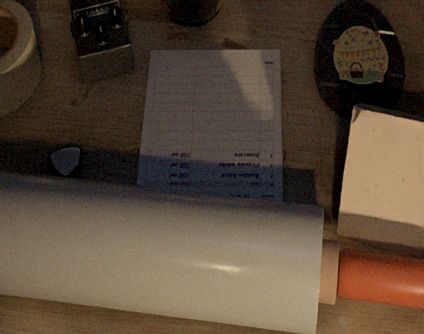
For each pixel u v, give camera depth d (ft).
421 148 2.251
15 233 2.170
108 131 2.719
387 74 2.765
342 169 2.583
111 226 2.145
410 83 2.771
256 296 2.094
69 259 2.150
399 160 2.266
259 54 2.863
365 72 2.759
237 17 2.995
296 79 2.808
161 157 2.627
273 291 2.083
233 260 2.090
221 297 2.111
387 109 2.521
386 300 2.150
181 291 2.125
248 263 2.085
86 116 2.762
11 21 2.848
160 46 2.931
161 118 2.720
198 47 2.919
